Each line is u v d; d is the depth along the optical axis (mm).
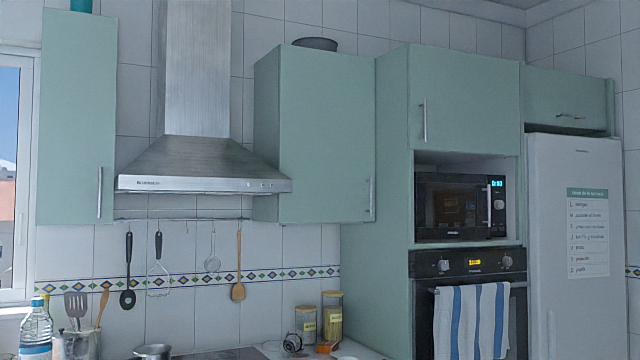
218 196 2201
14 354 1840
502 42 3003
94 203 1677
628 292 2471
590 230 2305
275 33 2357
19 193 1977
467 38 2882
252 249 2258
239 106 2262
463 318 1908
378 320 2122
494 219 2174
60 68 1652
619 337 2361
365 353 2035
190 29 1942
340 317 2273
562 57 2848
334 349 2111
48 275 1900
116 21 1735
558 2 2822
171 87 1900
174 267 2104
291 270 2335
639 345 2416
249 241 2253
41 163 1614
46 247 1901
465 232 2099
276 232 2312
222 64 1991
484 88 2139
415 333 1893
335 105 2100
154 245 2073
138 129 2067
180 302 2109
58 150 1638
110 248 1999
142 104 2079
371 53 2588
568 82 2406
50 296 1899
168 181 1641
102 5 2028
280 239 2319
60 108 1646
